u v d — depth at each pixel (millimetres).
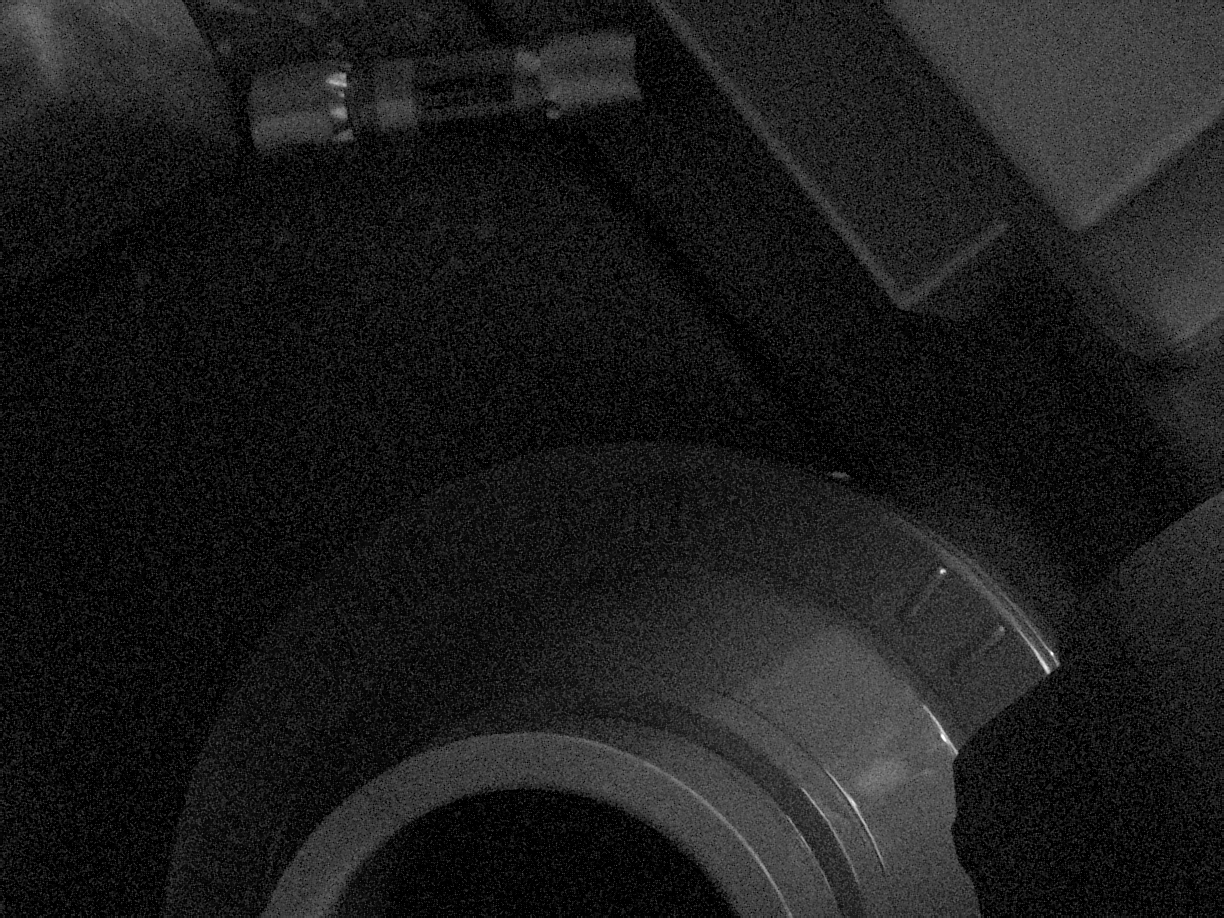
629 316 354
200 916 319
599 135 359
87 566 363
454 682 305
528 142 360
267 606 358
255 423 361
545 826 347
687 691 295
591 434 353
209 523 361
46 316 369
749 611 309
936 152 261
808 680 302
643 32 350
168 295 366
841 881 287
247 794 320
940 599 309
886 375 347
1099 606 52
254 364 363
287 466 360
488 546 320
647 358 353
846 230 262
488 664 305
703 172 355
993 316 346
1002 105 230
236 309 364
